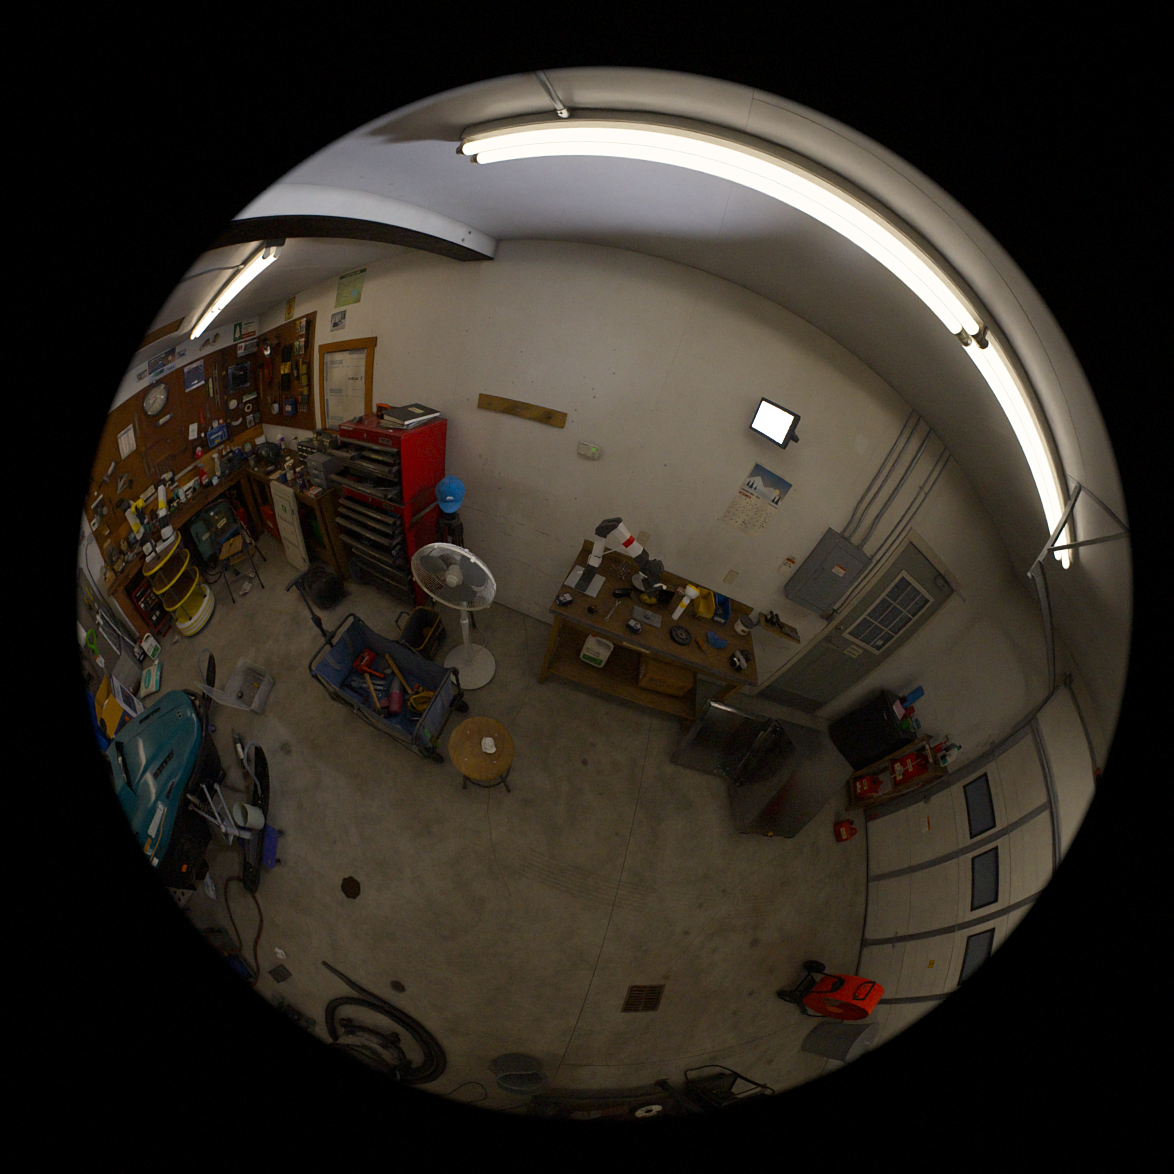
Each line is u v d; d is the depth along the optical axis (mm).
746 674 1637
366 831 1040
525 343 1218
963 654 1499
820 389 1032
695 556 1877
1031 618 698
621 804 1712
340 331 1092
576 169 218
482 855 1233
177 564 702
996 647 1090
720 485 1541
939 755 1232
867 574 1574
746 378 1130
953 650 1647
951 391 415
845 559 1457
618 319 1072
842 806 1929
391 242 416
